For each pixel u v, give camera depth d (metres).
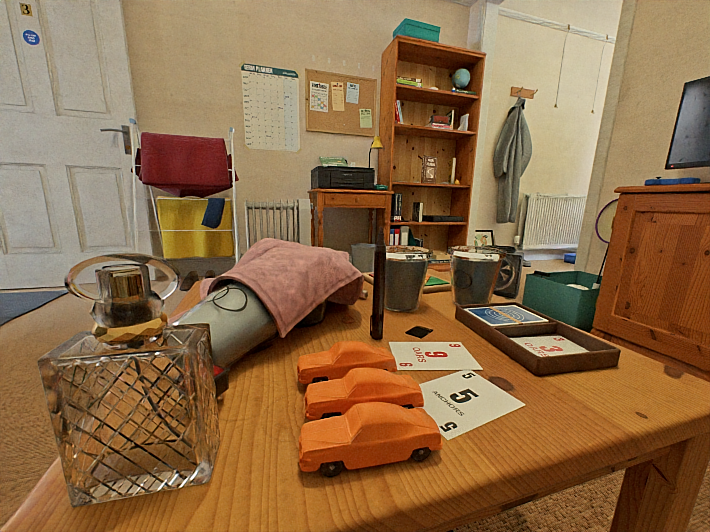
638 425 0.235
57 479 0.180
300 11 2.278
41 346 1.252
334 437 0.184
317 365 0.265
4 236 1.914
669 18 1.393
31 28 1.743
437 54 2.426
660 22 1.424
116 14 1.839
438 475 0.188
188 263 2.399
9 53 1.741
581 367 0.309
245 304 0.294
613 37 3.146
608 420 0.240
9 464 0.703
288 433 0.219
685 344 1.081
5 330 1.391
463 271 0.471
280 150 2.442
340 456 0.181
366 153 2.658
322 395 0.223
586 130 3.336
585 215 1.783
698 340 1.054
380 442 0.185
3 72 1.750
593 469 0.218
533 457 0.203
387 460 0.189
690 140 1.190
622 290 1.270
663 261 1.131
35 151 1.863
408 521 0.172
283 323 0.317
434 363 0.317
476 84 2.560
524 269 2.967
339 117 2.512
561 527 0.593
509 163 2.974
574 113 3.238
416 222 2.612
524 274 2.753
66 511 0.162
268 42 2.259
